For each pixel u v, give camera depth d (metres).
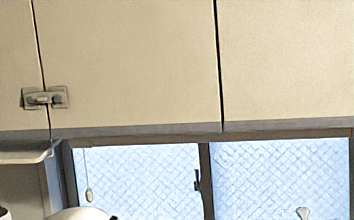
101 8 1.234
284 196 1.766
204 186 1.782
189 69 1.244
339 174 1.726
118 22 1.237
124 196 1.865
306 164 1.731
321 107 1.228
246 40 1.212
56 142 1.453
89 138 1.361
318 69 1.209
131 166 1.835
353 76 1.203
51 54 1.274
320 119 1.233
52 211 1.765
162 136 1.338
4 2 1.258
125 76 1.266
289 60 1.212
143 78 1.262
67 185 1.871
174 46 1.235
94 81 1.278
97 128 1.303
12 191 1.767
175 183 1.831
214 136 1.322
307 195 1.755
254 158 1.747
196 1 1.205
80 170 1.861
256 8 1.193
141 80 1.263
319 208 1.761
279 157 1.736
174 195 1.841
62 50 1.269
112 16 1.236
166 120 1.279
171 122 1.279
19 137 1.332
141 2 1.220
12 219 1.791
